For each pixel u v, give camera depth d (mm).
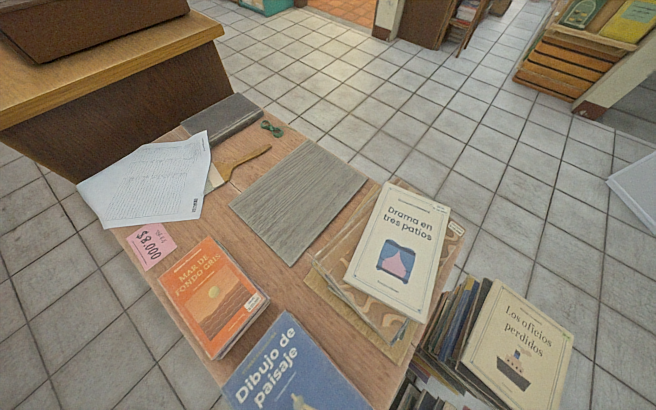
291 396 332
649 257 1249
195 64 779
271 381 341
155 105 748
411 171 1551
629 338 1038
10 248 1210
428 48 2501
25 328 1015
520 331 464
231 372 404
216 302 424
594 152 1683
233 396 331
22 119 518
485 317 476
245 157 670
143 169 648
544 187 1498
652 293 1146
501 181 1518
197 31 709
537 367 432
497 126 1822
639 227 1349
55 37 568
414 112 1899
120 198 594
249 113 754
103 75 587
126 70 618
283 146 709
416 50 2485
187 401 893
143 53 630
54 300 1079
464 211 1387
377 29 2555
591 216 1384
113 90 643
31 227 1278
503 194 1461
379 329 355
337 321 450
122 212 570
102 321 1035
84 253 1203
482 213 1381
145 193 604
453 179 1520
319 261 411
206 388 915
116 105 666
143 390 908
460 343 490
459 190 1472
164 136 723
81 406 879
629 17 1505
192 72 785
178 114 822
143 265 502
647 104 2022
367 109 1909
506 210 1396
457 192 1463
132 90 678
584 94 1893
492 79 2197
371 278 380
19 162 1530
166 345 991
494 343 451
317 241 541
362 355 421
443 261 415
